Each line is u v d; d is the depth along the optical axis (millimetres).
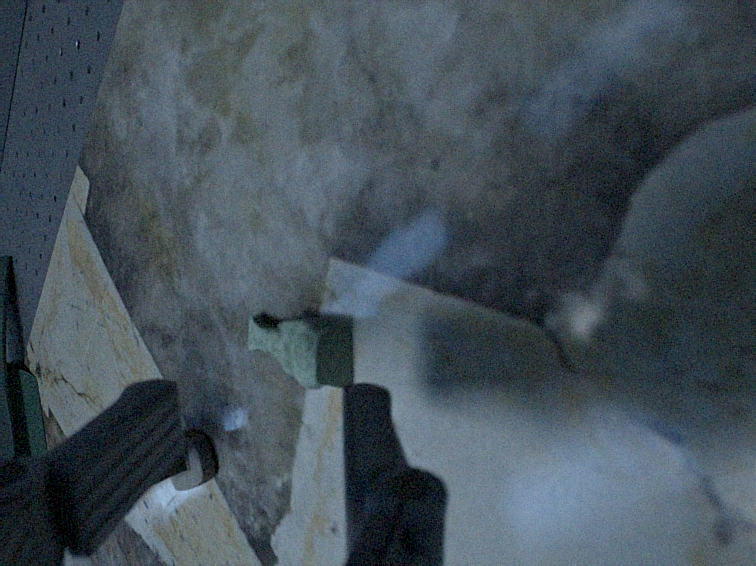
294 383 203
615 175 113
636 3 106
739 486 103
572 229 121
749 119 95
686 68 101
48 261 420
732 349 101
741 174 97
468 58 135
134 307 303
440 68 141
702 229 103
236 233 219
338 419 187
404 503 88
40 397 483
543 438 132
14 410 503
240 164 212
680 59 102
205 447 251
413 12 145
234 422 238
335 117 171
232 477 245
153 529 323
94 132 317
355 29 160
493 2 128
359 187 167
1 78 425
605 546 123
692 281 105
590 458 124
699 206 103
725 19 96
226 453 246
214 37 215
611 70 111
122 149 291
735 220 99
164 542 313
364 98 161
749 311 99
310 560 209
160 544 317
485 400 143
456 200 142
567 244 122
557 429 129
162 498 307
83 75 324
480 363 142
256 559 238
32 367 491
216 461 253
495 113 131
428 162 147
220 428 248
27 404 504
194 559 285
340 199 173
